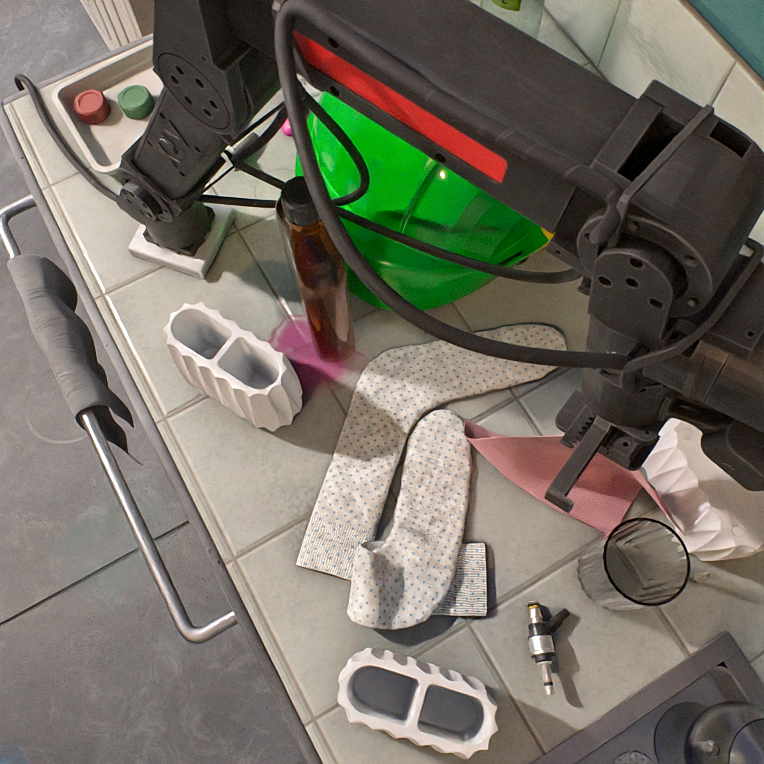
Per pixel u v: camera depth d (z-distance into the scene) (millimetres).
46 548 1480
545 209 317
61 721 1369
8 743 1353
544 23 855
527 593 634
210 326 650
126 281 735
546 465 643
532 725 598
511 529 653
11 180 1783
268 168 783
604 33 790
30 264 784
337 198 640
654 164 273
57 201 767
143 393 695
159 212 646
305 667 612
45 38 1940
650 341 328
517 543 649
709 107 290
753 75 642
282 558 643
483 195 621
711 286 286
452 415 681
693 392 352
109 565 1475
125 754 1351
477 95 296
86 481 1528
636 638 622
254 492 663
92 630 1427
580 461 438
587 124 295
